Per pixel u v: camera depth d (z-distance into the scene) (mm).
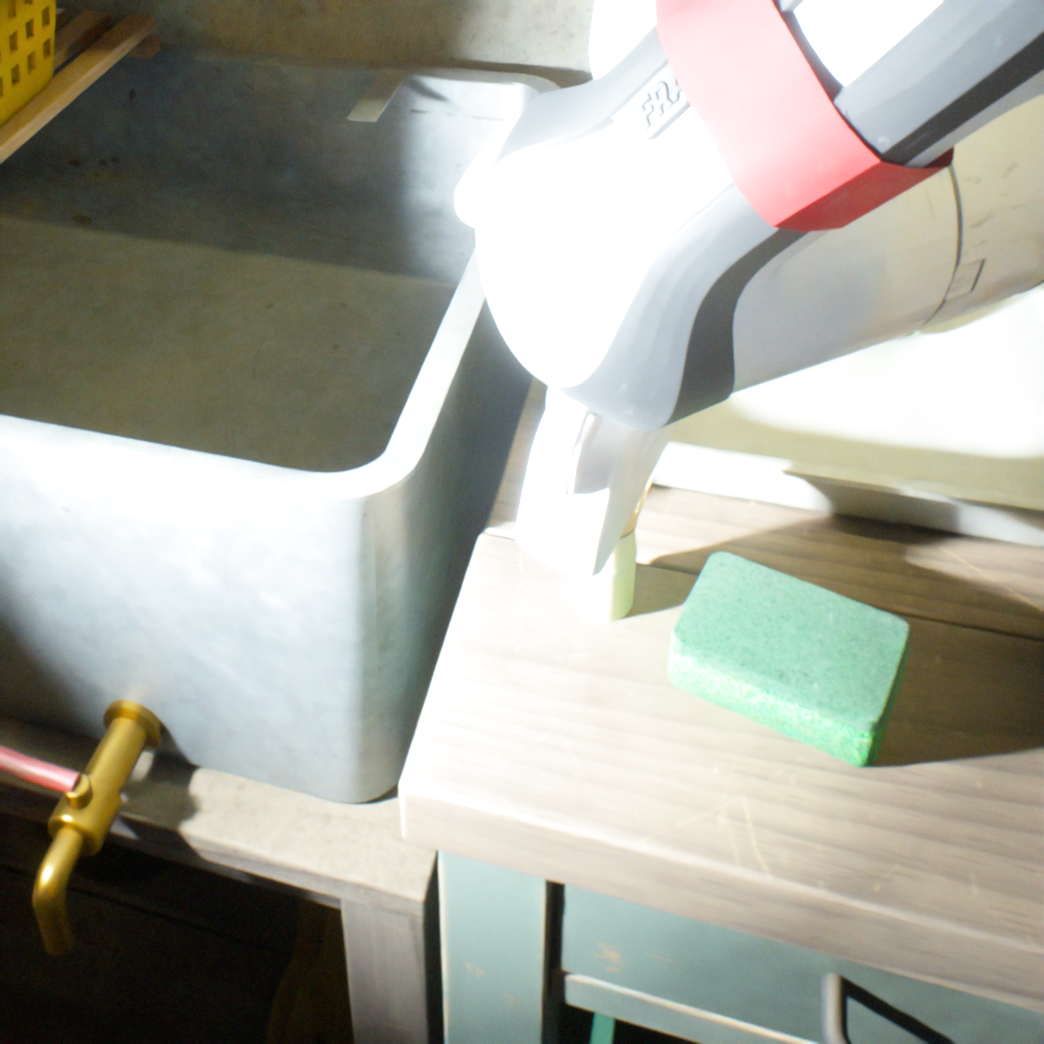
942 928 501
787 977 589
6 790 825
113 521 715
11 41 1058
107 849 1180
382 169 1128
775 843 533
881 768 561
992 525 661
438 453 755
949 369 791
